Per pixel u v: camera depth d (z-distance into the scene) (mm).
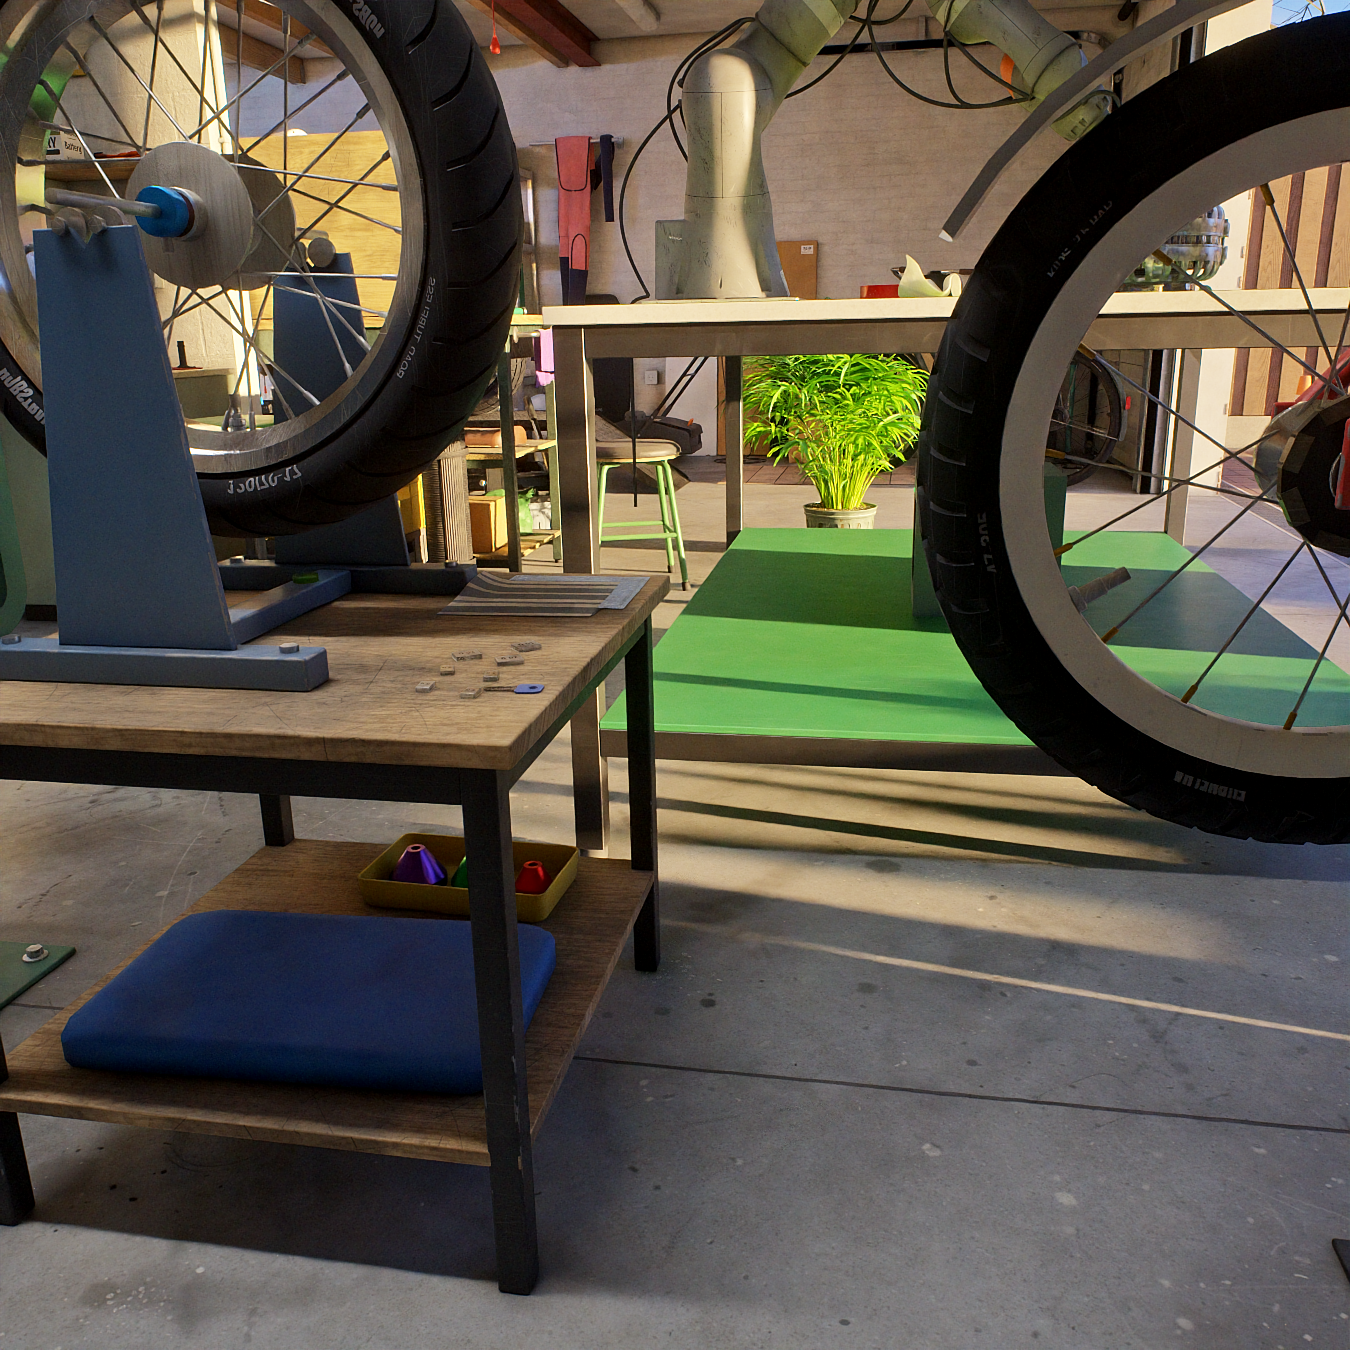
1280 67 517
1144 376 5697
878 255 7469
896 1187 1159
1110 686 615
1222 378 5460
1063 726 616
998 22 2059
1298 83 517
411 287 1050
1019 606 615
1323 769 607
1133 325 1530
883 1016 1446
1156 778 613
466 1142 1013
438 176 1011
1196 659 2080
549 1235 1107
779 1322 1005
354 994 1184
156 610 1024
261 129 7963
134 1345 995
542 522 4680
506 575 1467
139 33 3438
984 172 548
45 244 950
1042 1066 1343
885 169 7324
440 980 1209
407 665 1078
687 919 1693
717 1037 1410
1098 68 531
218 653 1014
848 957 1583
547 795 2155
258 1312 1026
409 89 996
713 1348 981
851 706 1861
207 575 1006
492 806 908
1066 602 611
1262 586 3710
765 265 2254
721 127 2153
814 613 2468
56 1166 1213
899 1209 1130
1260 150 536
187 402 3440
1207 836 1930
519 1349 983
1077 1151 1204
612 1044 1401
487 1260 1078
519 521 3808
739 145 2169
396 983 1207
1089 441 7466
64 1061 1138
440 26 995
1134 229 554
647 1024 1439
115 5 1070
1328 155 535
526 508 4147
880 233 7431
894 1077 1329
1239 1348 971
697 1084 1323
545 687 1003
